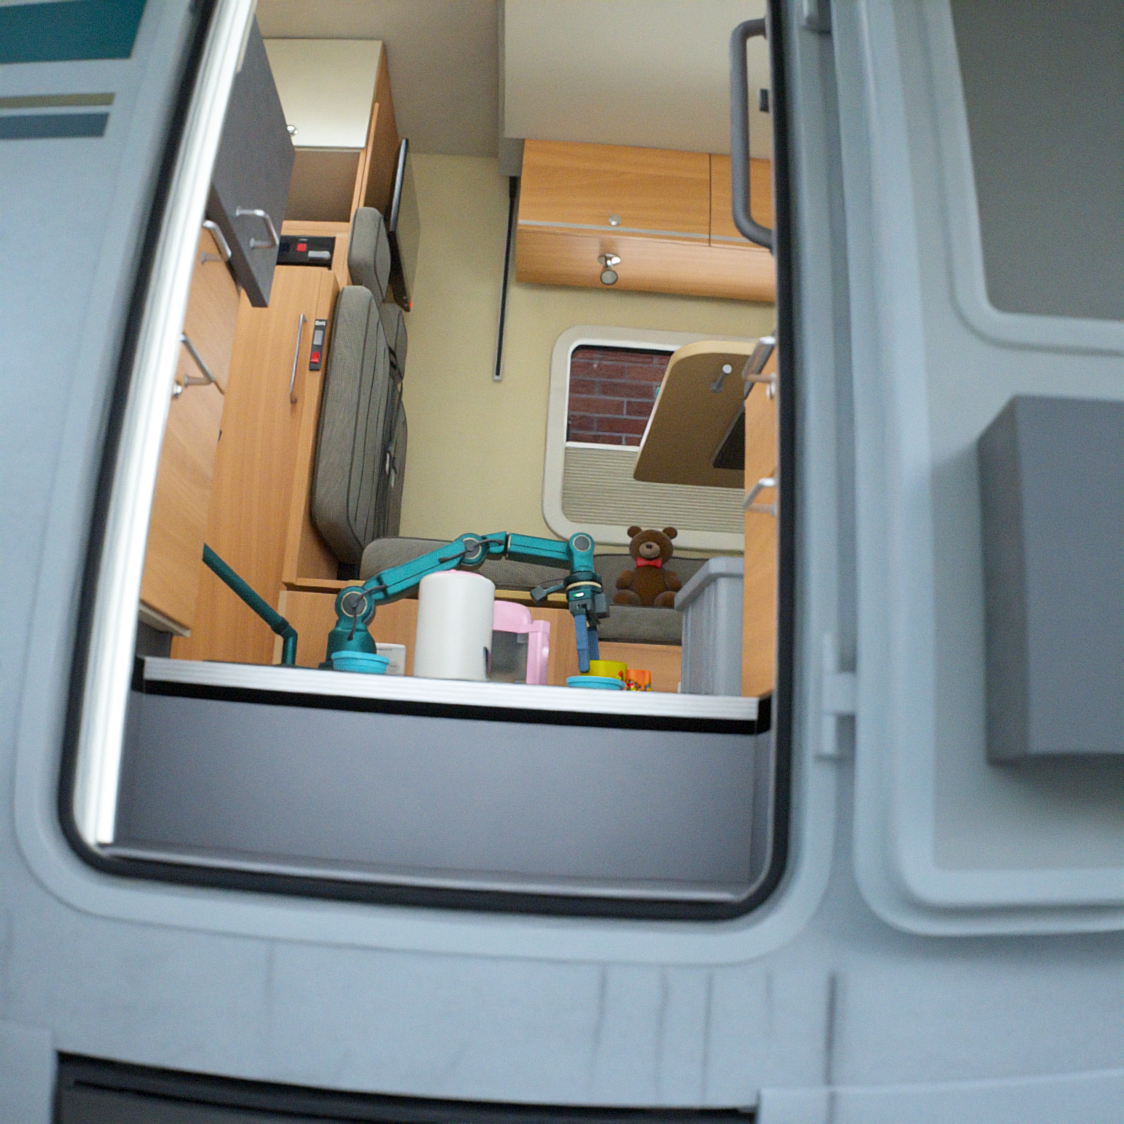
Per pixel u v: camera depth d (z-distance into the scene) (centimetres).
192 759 117.1
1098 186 90.8
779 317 100.7
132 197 98.6
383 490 281.2
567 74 283.0
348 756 118.1
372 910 87.4
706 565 152.7
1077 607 72.1
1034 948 86.3
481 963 84.4
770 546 129.1
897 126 93.8
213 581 258.4
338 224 283.6
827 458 95.3
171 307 102.4
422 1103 84.1
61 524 90.8
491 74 312.8
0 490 91.6
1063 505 73.9
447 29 292.8
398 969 84.0
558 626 219.7
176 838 114.9
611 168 311.1
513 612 173.4
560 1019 83.6
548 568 223.6
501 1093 81.9
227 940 83.7
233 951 83.6
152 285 100.4
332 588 221.9
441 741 118.9
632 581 300.7
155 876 85.9
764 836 112.1
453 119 336.2
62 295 96.3
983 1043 84.2
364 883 89.3
